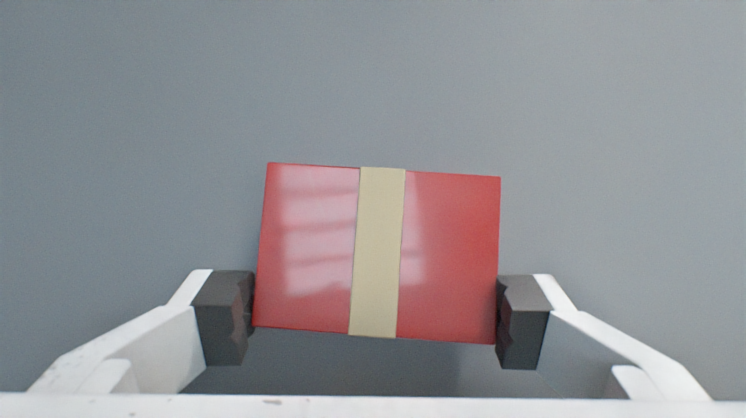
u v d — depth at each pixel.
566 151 0.130
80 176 0.135
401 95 0.134
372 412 0.055
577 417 0.055
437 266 0.103
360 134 0.133
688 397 0.067
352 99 0.134
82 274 0.131
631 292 0.125
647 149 0.129
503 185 0.130
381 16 0.137
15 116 0.138
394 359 0.125
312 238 0.105
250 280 0.104
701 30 0.133
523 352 0.095
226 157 0.134
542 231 0.128
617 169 0.129
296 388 0.125
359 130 0.133
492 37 0.135
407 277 0.103
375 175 0.106
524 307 0.091
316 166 0.107
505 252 0.127
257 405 0.056
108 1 0.141
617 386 0.070
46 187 0.135
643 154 0.129
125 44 0.139
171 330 0.085
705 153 0.129
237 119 0.135
